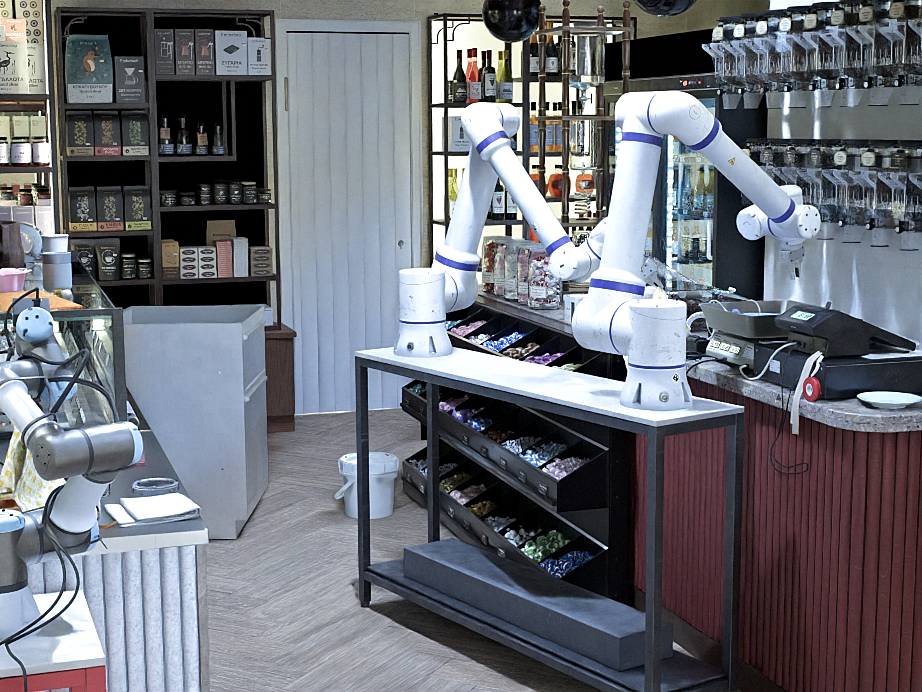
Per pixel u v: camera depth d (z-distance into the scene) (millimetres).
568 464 5082
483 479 6201
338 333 8610
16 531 2471
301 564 5670
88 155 7712
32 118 6190
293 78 8327
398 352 4932
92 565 2793
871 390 3902
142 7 8013
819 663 3926
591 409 4027
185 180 8179
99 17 7919
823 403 3835
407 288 4897
